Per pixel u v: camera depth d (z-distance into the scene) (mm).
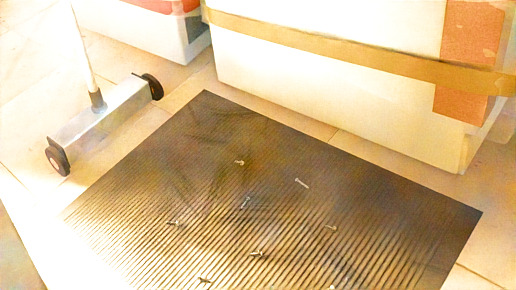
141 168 1117
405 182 921
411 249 813
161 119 1248
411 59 827
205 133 1159
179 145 1147
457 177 906
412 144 925
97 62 1549
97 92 1183
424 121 881
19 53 1728
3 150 1302
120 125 1239
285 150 1057
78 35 1103
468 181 894
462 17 738
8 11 2059
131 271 909
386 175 943
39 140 1299
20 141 1316
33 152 1265
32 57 1681
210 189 1019
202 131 1169
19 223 1078
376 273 796
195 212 982
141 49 1548
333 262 828
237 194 991
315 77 1024
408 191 902
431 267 782
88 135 1174
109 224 1010
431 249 806
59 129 1192
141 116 1277
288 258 854
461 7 732
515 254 770
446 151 877
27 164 1232
